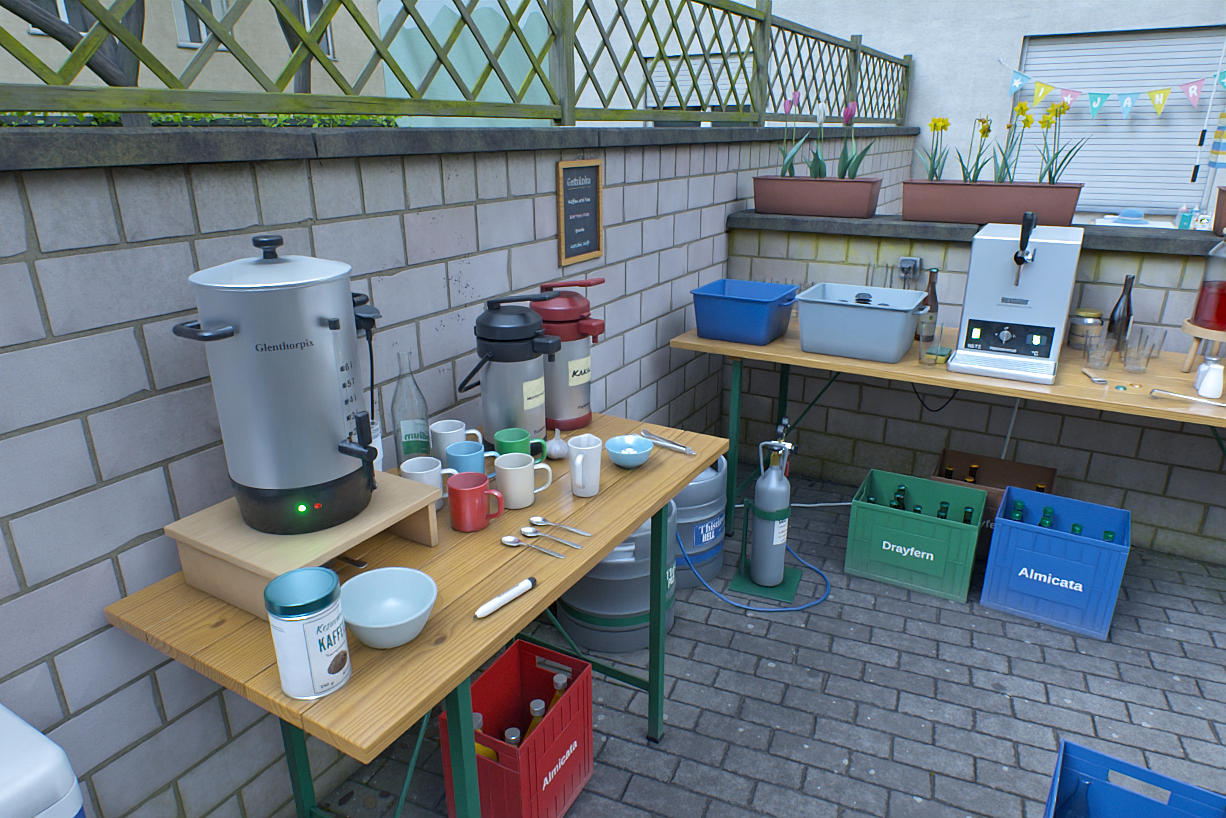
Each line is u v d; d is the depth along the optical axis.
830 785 1.869
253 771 1.646
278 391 1.152
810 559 2.851
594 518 1.528
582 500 1.603
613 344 2.672
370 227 1.667
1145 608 2.550
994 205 2.848
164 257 1.300
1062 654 2.329
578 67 7.873
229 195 1.380
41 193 1.131
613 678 2.237
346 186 1.594
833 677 2.237
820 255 3.207
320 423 1.196
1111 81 5.778
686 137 2.792
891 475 2.871
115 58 4.830
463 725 1.233
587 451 1.570
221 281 1.103
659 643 1.895
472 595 1.277
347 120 7.999
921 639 2.401
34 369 1.162
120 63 4.809
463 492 1.444
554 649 2.110
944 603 2.582
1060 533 2.363
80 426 1.231
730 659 2.316
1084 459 2.929
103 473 1.275
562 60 2.305
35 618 1.223
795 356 2.607
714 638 2.411
